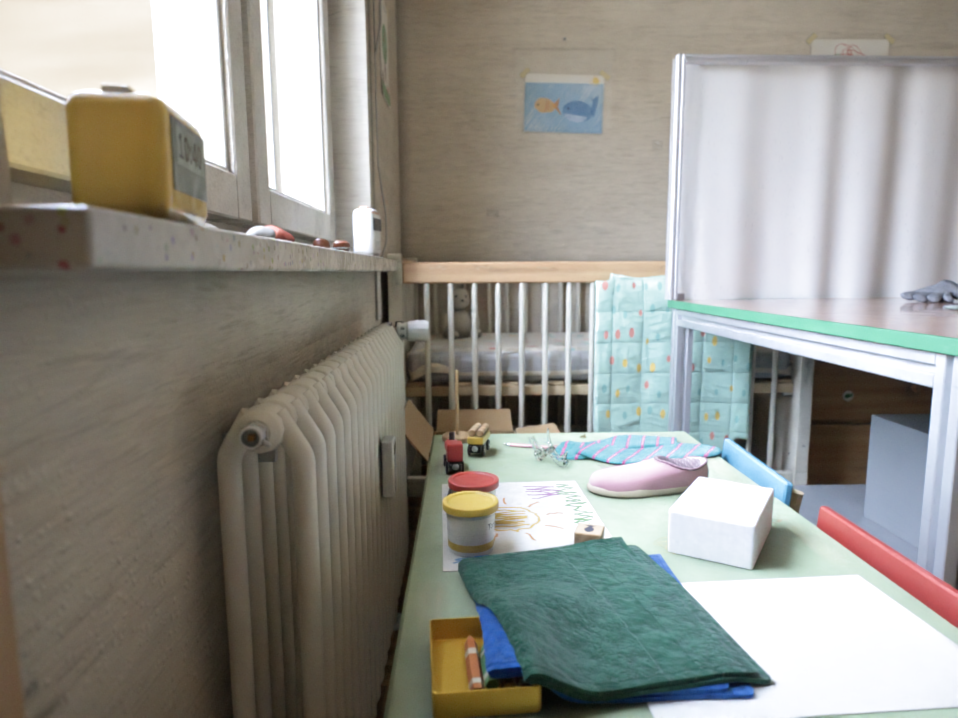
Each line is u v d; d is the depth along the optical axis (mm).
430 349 1894
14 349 337
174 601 519
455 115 2431
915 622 608
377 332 1255
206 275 591
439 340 2231
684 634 561
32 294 351
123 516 443
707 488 828
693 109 1716
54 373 370
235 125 907
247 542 611
